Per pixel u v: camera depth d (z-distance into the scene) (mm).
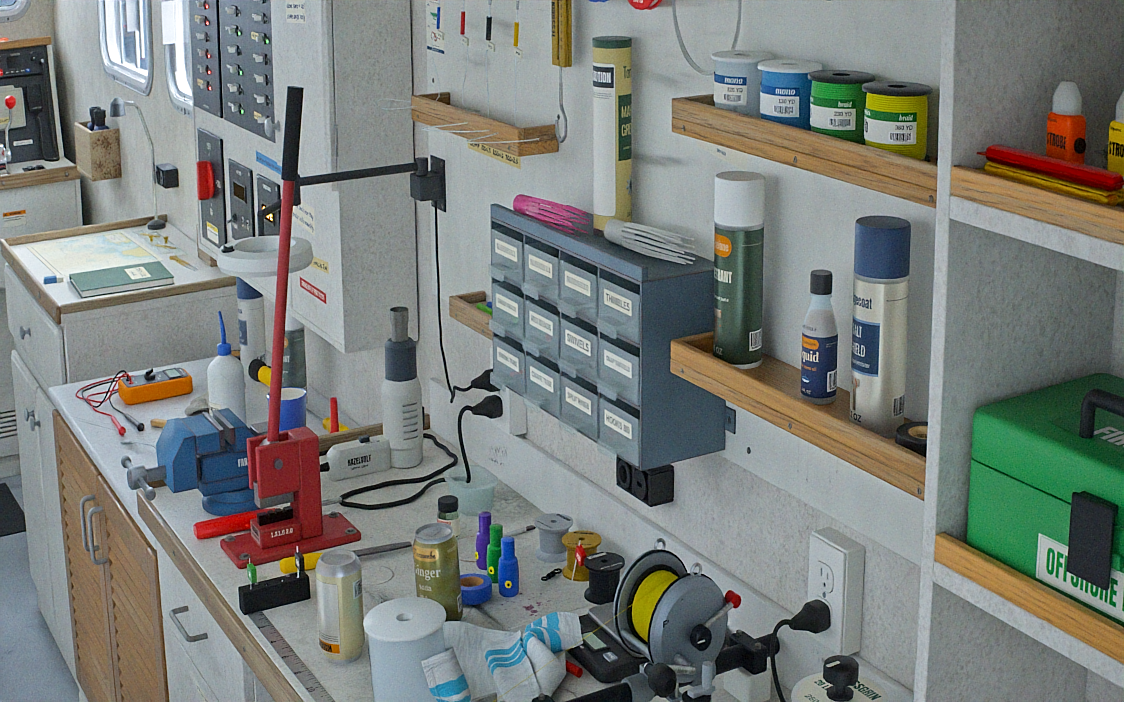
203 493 2676
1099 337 1566
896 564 1925
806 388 1907
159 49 4566
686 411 2156
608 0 2339
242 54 3366
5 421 5921
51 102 5697
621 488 2407
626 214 2303
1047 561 1390
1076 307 1539
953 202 1415
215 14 3508
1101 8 1485
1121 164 1368
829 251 1955
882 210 1858
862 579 1982
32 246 4410
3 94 5588
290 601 2379
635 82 2300
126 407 3556
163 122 4605
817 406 1832
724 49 2099
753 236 2002
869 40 1842
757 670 2082
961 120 1411
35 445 4241
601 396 2210
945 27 1397
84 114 5544
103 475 3227
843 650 1989
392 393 2856
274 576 2469
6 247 4325
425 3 2922
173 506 2728
